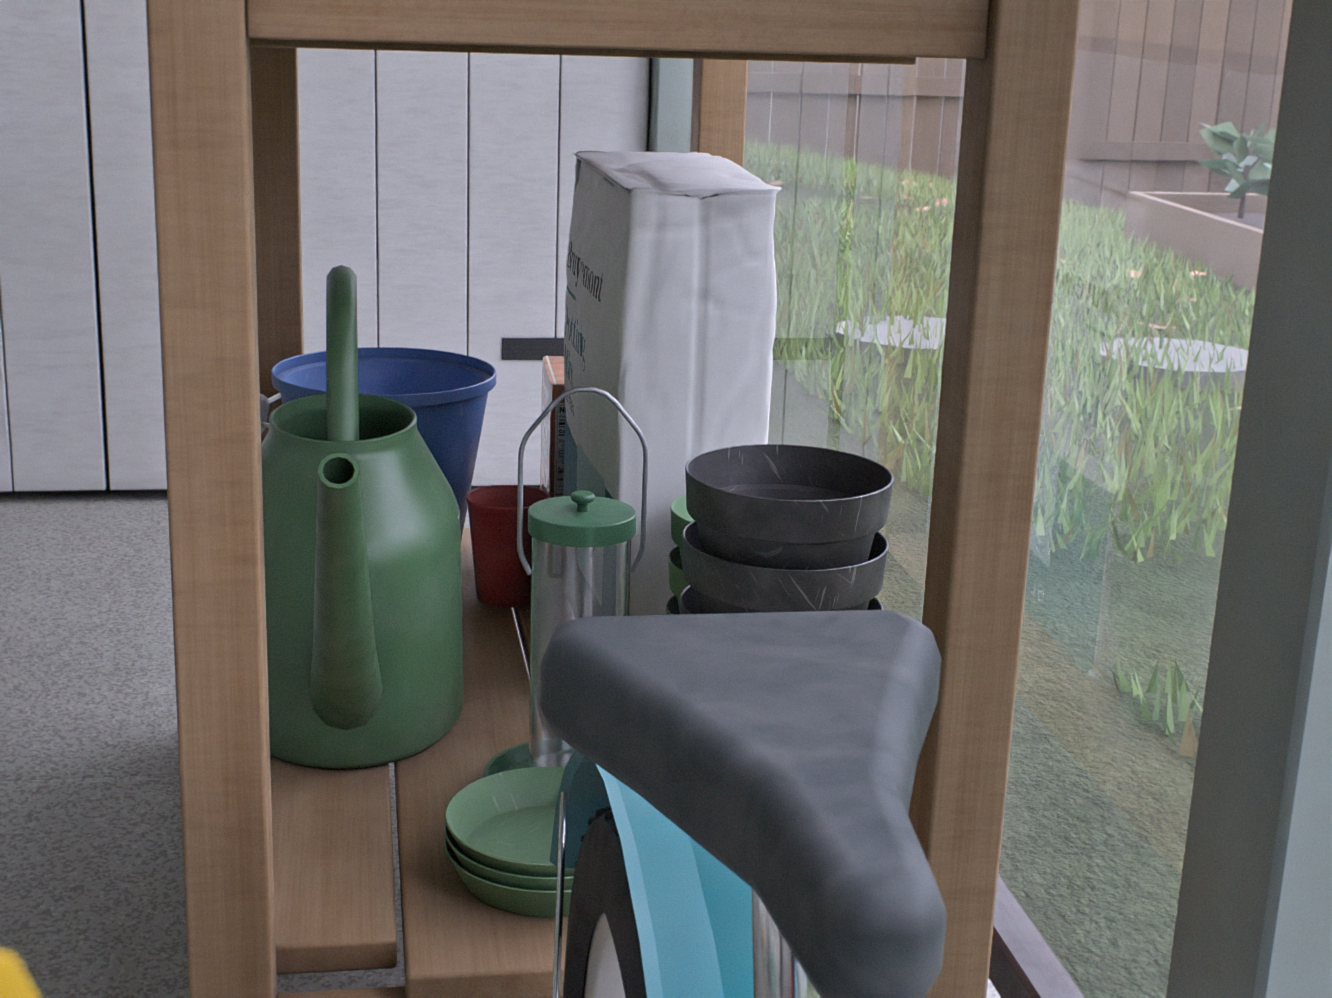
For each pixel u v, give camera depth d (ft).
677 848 2.290
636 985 2.270
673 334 4.401
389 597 4.108
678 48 2.971
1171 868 5.297
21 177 7.889
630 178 4.478
